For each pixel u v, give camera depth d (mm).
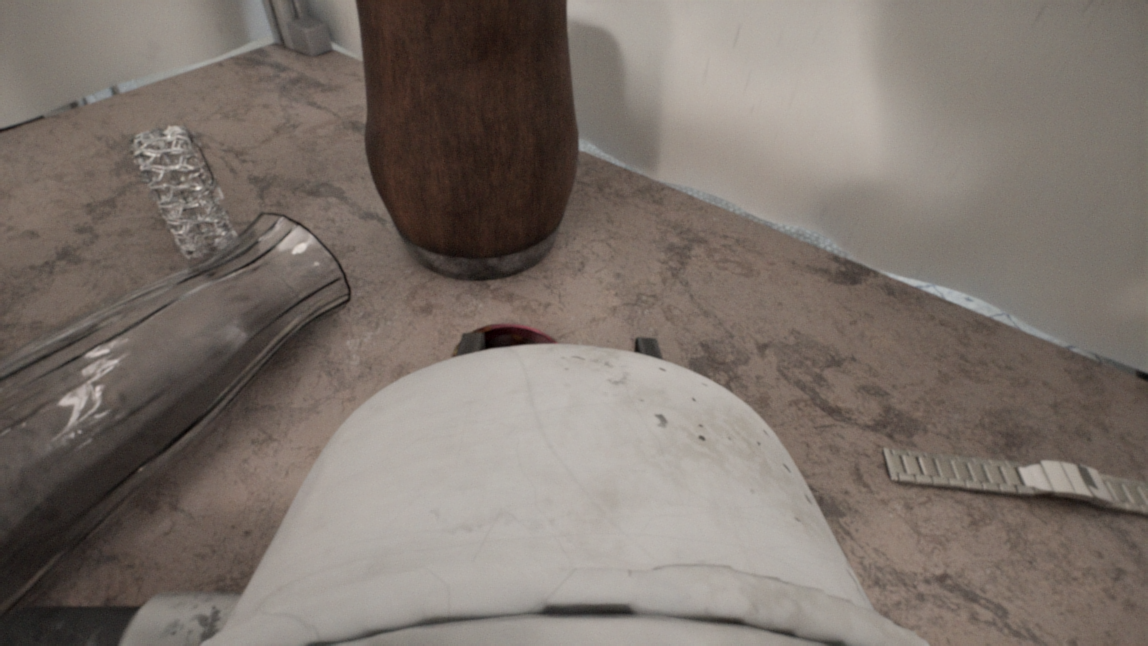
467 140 294
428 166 305
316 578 52
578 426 65
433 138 295
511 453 61
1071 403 337
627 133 468
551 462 60
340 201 426
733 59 389
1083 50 288
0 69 447
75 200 407
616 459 61
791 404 323
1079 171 322
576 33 451
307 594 50
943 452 308
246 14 590
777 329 363
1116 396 343
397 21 264
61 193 411
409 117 292
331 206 421
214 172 441
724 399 81
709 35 386
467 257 354
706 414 73
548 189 335
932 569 264
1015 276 373
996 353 361
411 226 343
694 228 431
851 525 276
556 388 71
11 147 446
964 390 339
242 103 516
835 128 382
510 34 265
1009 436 318
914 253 392
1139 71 285
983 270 382
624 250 408
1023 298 376
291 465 279
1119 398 342
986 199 352
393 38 271
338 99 532
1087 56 289
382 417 73
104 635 64
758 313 372
